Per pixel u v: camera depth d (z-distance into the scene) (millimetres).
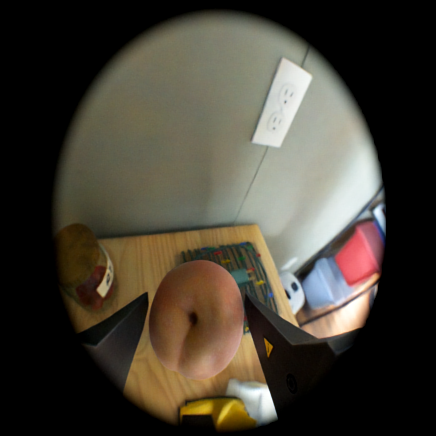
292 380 61
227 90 201
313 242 822
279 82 205
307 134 293
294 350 63
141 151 223
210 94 199
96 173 220
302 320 1144
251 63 184
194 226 391
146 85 168
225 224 428
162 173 260
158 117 199
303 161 345
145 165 240
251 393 220
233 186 334
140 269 298
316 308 1119
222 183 319
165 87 177
